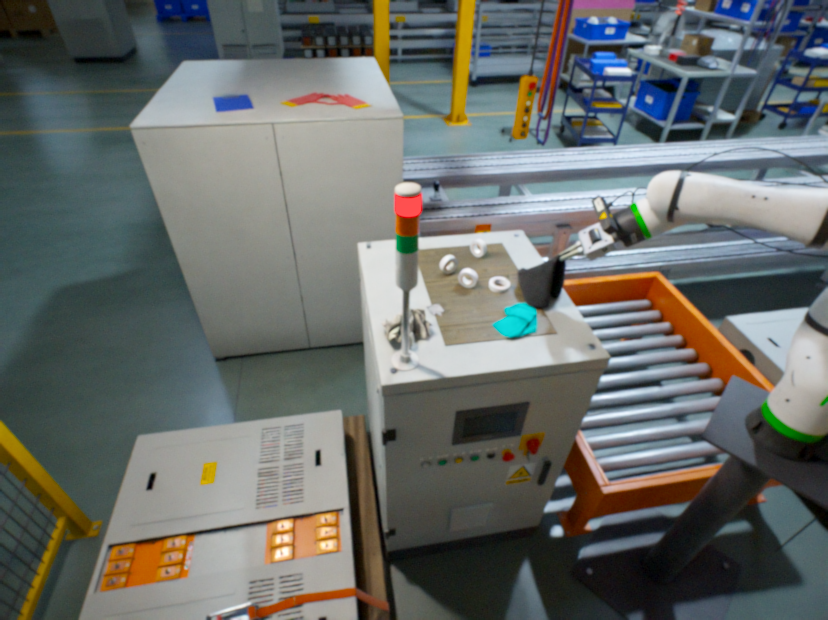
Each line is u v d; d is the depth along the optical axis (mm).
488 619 1649
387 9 4805
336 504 1634
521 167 2949
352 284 2404
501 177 2925
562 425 1371
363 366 2574
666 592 1714
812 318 1163
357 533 1736
